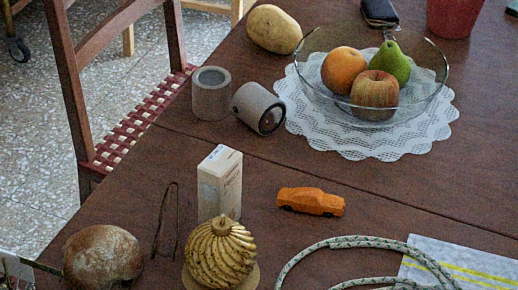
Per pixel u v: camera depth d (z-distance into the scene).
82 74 2.736
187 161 1.300
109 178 1.267
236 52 1.514
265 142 1.338
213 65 1.483
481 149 1.343
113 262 1.083
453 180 1.289
